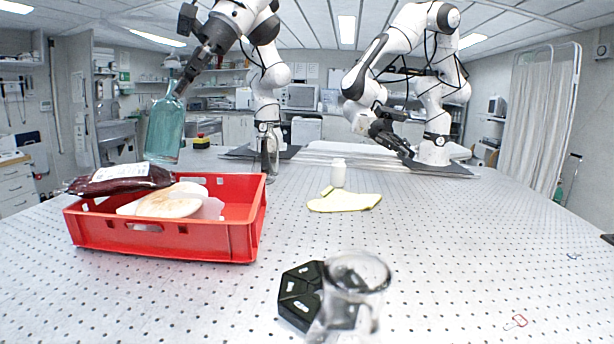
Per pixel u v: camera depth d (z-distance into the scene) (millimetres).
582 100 1416
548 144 1409
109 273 303
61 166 2294
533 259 389
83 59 2092
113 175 394
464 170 958
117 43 2810
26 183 1490
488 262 395
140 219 335
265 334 256
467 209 633
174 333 234
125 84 3250
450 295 322
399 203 663
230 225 364
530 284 322
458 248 446
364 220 560
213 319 267
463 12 1738
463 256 423
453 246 454
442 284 347
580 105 1443
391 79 3862
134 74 3402
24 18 1275
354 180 838
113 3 1519
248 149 1107
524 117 1646
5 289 205
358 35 3132
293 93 3995
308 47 4083
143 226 420
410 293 332
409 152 695
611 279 291
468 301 306
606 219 1160
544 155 1450
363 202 629
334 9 2155
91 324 210
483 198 720
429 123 993
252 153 1033
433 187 807
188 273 343
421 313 293
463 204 672
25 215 396
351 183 807
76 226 333
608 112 1168
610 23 1030
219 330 252
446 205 658
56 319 197
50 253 305
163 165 889
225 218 524
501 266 379
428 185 825
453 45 793
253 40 555
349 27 2674
